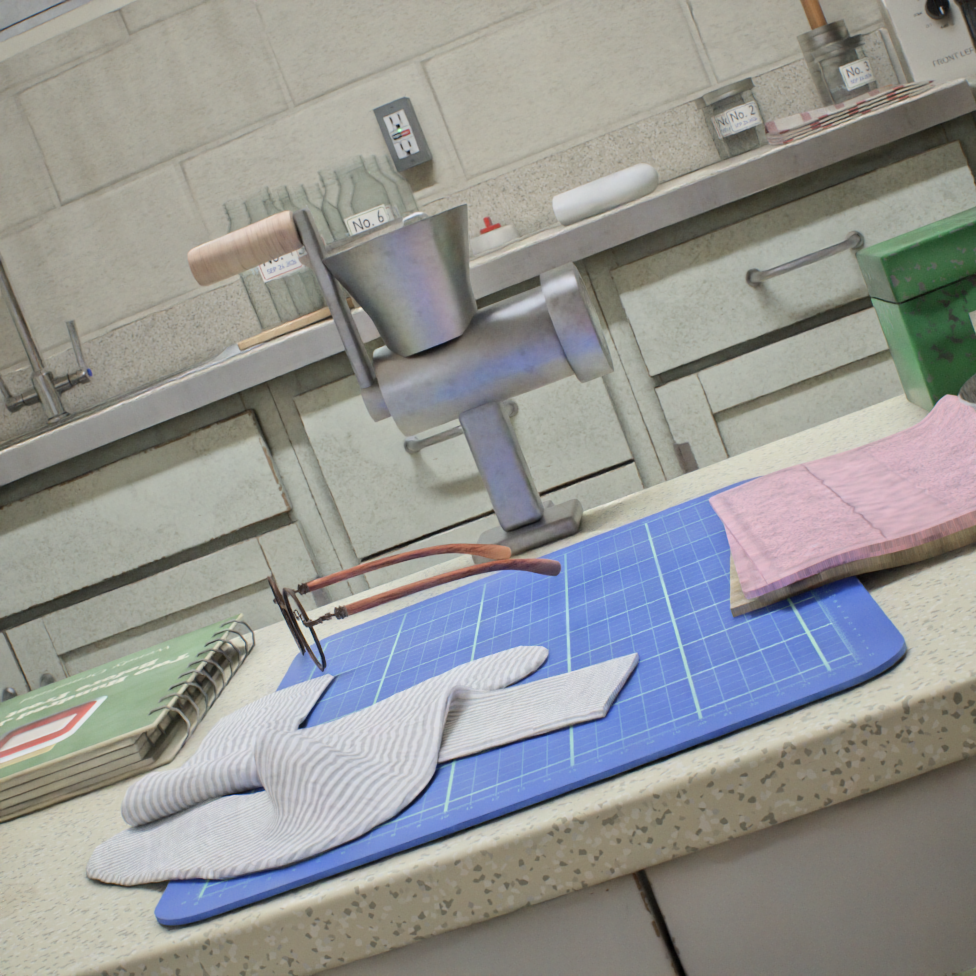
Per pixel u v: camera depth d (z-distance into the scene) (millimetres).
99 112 2842
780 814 626
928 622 689
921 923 679
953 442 900
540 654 844
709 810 628
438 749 743
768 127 2401
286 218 1163
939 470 860
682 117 2734
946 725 614
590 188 2242
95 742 961
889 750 618
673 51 2734
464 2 2754
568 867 637
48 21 2825
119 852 791
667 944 693
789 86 2708
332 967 655
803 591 785
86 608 2362
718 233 2194
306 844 687
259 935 654
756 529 871
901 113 2110
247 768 803
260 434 2300
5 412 2926
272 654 1149
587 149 2757
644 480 2275
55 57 2834
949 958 680
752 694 674
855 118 2119
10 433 2932
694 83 2739
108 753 961
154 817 818
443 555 2298
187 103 2826
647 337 2224
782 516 875
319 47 2789
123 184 2862
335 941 651
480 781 700
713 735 651
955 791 669
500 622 965
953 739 615
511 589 1039
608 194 2233
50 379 2816
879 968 684
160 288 2881
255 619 2348
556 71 2758
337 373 2293
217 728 967
